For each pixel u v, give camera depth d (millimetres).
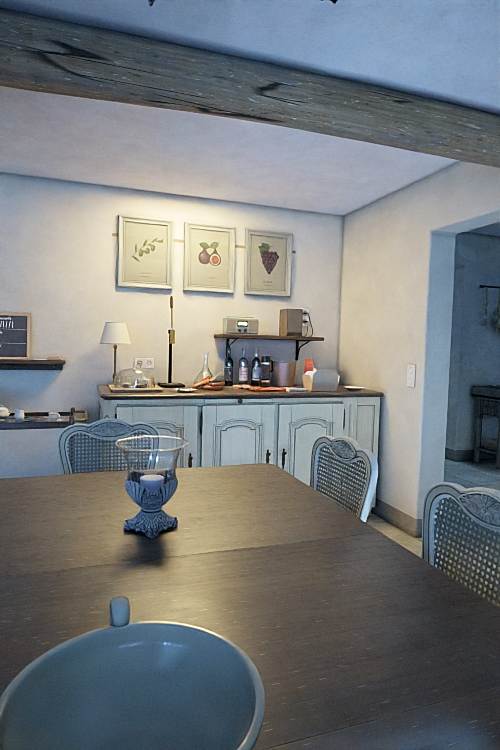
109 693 666
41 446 3554
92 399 3650
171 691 677
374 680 771
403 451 3431
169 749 613
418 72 2001
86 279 3580
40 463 3559
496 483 4722
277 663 807
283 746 637
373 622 936
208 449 3201
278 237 4034
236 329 3750
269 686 751
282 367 3852
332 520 1486
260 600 1008
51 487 1740
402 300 3451
